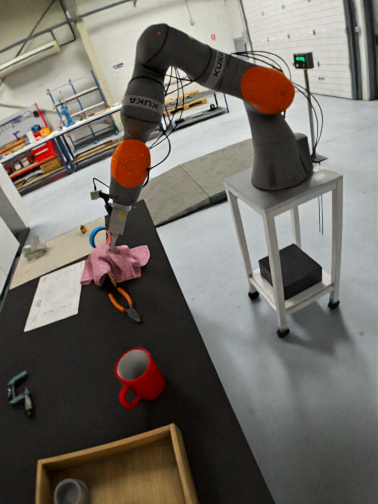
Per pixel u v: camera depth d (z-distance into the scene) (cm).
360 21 356.3
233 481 41.8
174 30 74.7
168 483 43.7
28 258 128.5
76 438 55.1
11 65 581.8
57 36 624.1
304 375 129.9
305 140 109.4
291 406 120.2
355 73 415.7
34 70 649.8
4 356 81.5
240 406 127.7
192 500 37.6
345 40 395.4
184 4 664.2
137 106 82.1
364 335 134.9
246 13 608.6
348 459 94.4
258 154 109.7
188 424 52.4
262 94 88.6
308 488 91.1
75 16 546.9
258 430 116.2
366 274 164.3
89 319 84.8
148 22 667.6
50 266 117.4
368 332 135.3
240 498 39.3
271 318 162.6
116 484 45.3
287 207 105.3
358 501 81.0
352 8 351.3
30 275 116.7
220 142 435.7
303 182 109.8
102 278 98.7
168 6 657.6
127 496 43.1
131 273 93.1
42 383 69.6
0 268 260.1
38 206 461.5
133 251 104.6
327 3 384.4
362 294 154.4
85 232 132.5
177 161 420.5
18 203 357.2
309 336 145.7
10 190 345.8
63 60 659.6
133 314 79.9
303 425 111.7
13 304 103.2
